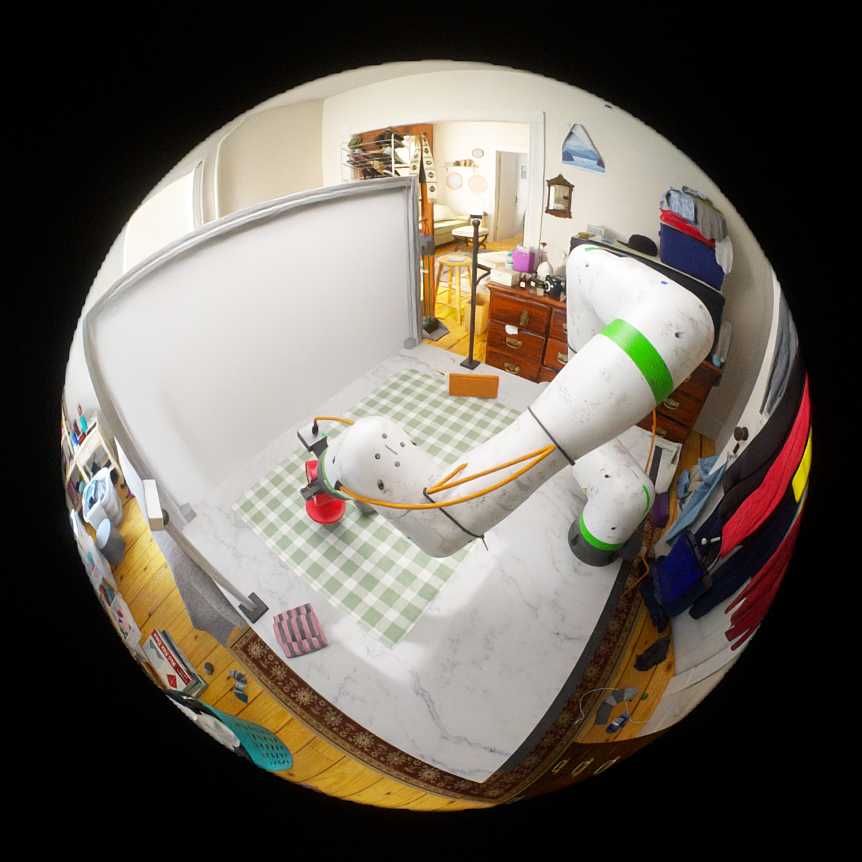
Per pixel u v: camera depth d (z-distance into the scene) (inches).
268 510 34.71
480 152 194.84
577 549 30.42
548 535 32.66
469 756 17.47
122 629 31.75
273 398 39.90
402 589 28.97
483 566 30.57
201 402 31.25
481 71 48.85
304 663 23.35
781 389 24.48
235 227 25.52
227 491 36.35
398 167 96.25
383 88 68.20
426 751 17.97
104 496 56.31
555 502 35.49
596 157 60.36
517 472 15.59
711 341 13.33
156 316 22.70
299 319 38.30
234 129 56.20
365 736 39.00
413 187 40.33
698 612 38.36
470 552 31.63
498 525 33.74
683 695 30.09
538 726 19.21
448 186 228.91
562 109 52.44
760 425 32.10
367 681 22.70
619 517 25.02
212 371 31.11
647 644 47.92
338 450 17.69
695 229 47.07
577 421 15.50
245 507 34.83
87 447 58.30
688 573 37.62
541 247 88.88
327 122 88.86
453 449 41.18
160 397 26.47
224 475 37.25
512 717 20.10
